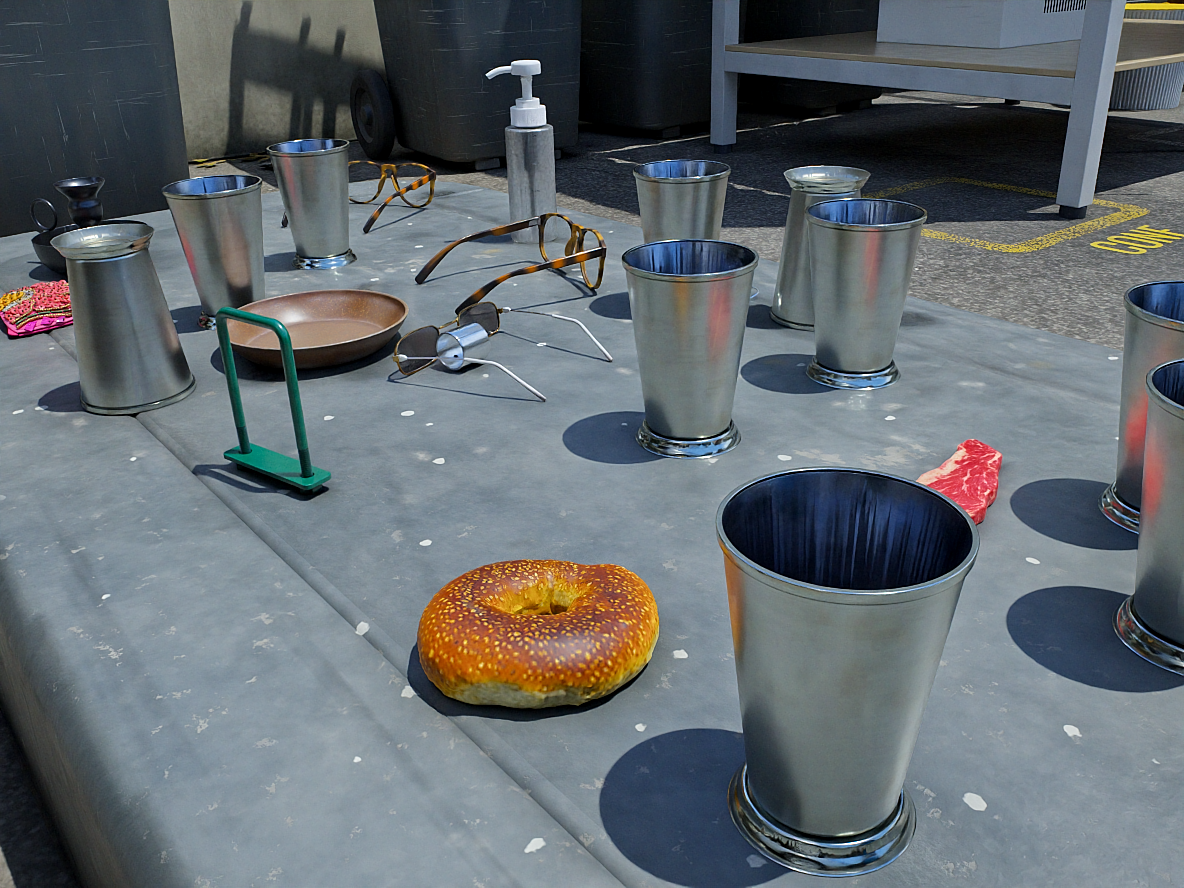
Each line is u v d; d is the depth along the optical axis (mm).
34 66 1339
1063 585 494
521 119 1056
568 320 797
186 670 458
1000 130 2561
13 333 878
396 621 485
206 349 836
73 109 1385
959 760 391
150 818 381
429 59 2174
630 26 2467
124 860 378
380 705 432
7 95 1332
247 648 471
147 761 406
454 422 689
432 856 359
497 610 442
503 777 393
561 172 2244
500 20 2164
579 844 364
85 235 726
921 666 312
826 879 343
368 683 446
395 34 2282
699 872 348
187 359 816
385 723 422
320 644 472
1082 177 1702
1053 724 407
